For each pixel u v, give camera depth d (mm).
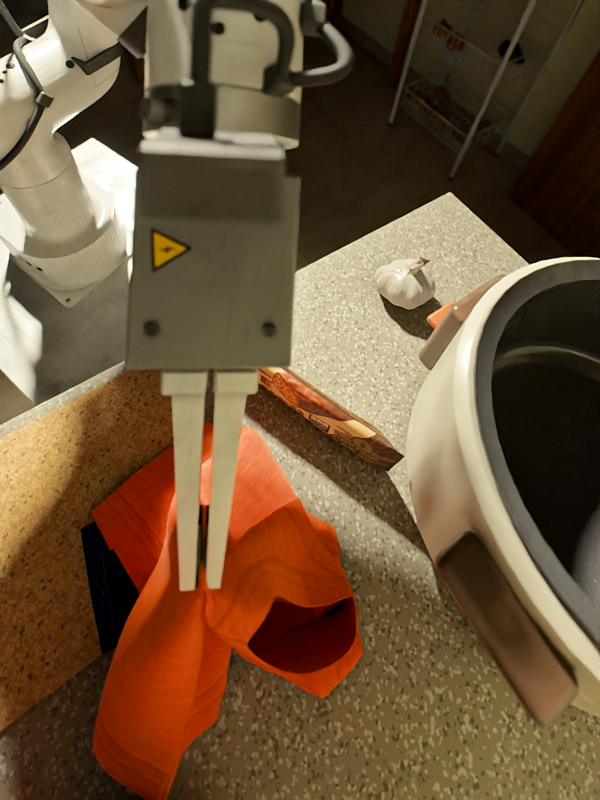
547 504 324
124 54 2273
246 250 203
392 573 340
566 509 323
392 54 2276
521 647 209
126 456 377
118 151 1822
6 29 2357
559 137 1488
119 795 267
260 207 135
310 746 283
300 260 1531
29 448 377
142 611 279
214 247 201
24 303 568
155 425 393
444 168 1862
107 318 561
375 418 411
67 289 578
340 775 276
